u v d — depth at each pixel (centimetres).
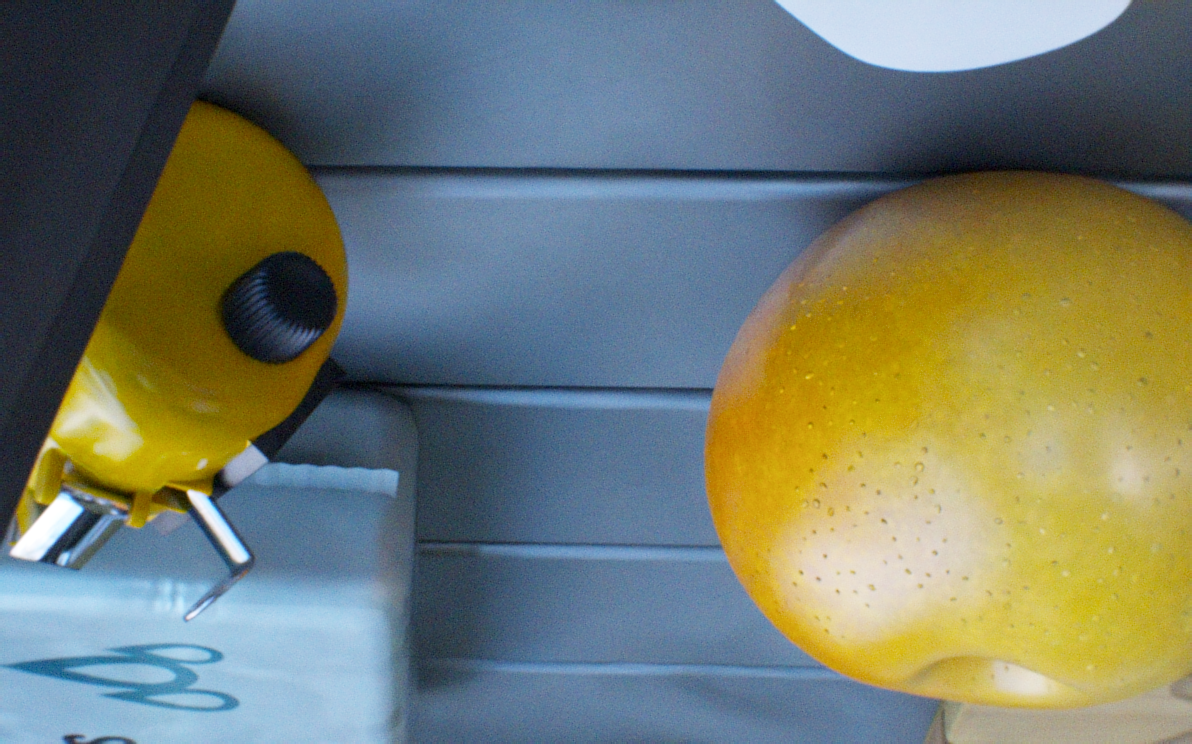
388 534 37.0
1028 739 50.3
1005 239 28.8
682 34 29.2
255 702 40.2
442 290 35.5
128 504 29.8
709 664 51.6
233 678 39.1
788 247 34.0
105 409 28.3
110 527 30.0
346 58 29.9
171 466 29.2
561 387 39.1
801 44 29.3
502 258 34.6
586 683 52.3
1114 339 27.9
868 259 29.4
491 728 55.6
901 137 31.2
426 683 52.7
